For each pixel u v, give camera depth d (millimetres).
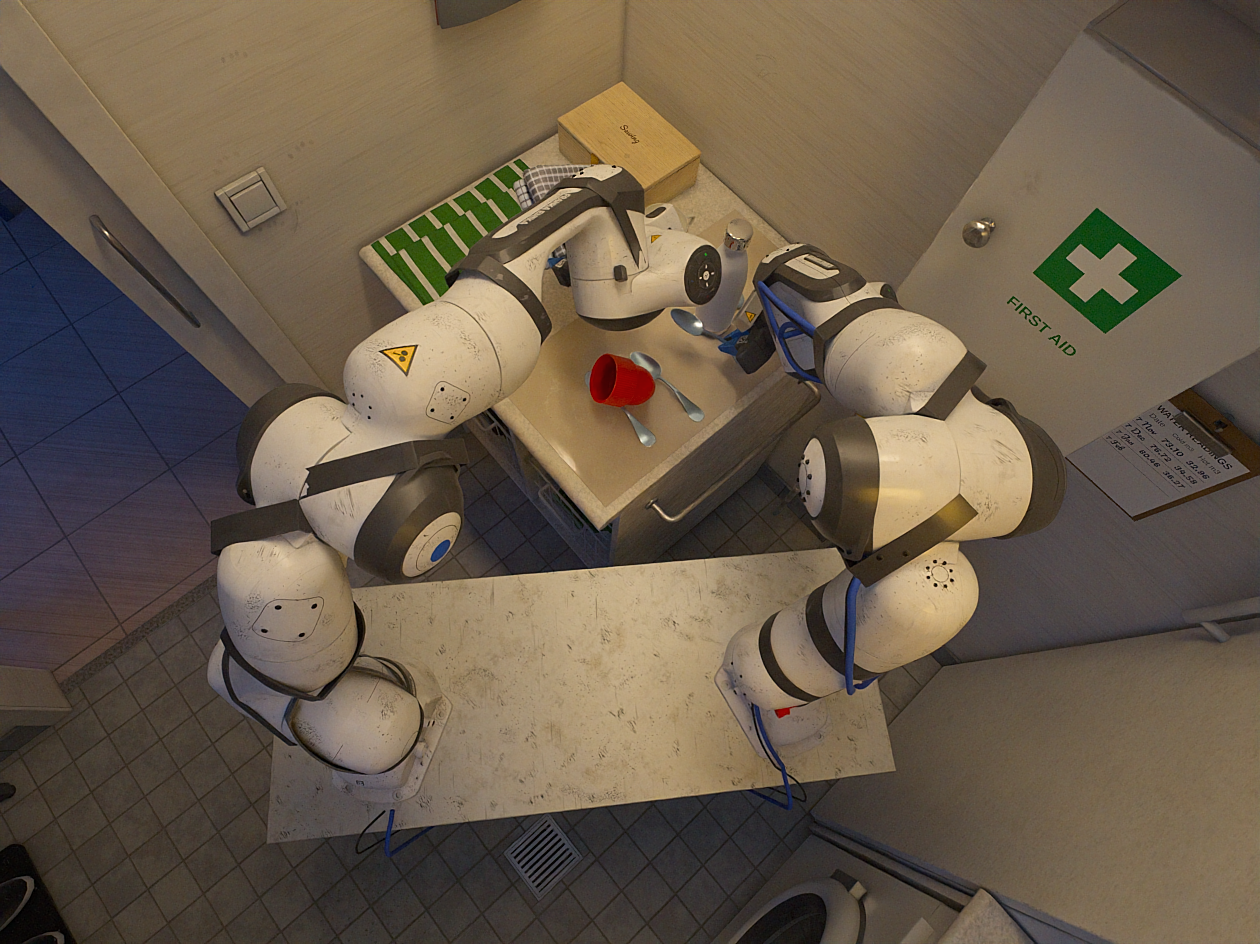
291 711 697
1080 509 1162
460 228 1272
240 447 565
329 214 1155
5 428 2010
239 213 1032
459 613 1132
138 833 1668
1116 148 636
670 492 1302
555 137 1370
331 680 658
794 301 850
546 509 1908
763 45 1068
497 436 1933
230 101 901
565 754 1067
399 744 728
